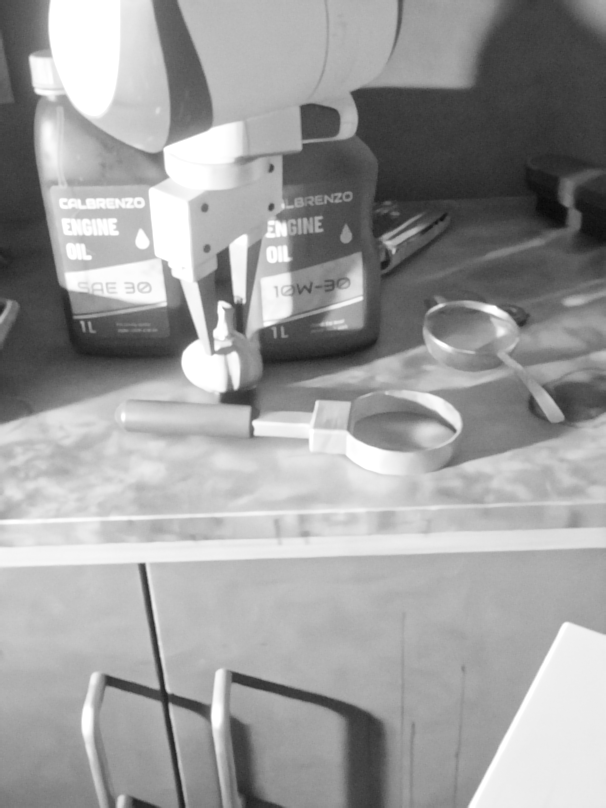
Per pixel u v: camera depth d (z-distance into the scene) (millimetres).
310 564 648
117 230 735
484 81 1028
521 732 413
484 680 705
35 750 749
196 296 656
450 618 673
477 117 1048
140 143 457
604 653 450
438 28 1001
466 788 768
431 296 872
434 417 691
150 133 444
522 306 845
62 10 429
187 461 660
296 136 578
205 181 598
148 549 623
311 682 707
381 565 648
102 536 617
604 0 986
